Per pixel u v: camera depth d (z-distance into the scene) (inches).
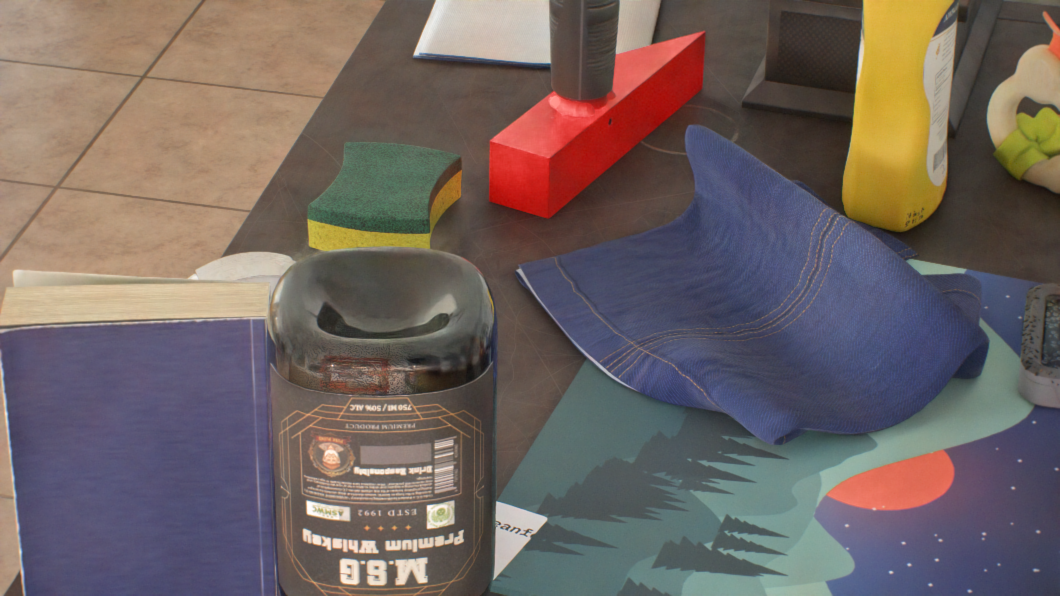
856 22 64.01
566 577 48.87
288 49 154.14
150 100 148.30
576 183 61.41
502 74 66.95
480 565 41.66
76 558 45.50
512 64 67.37
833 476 51.78
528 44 68.08
